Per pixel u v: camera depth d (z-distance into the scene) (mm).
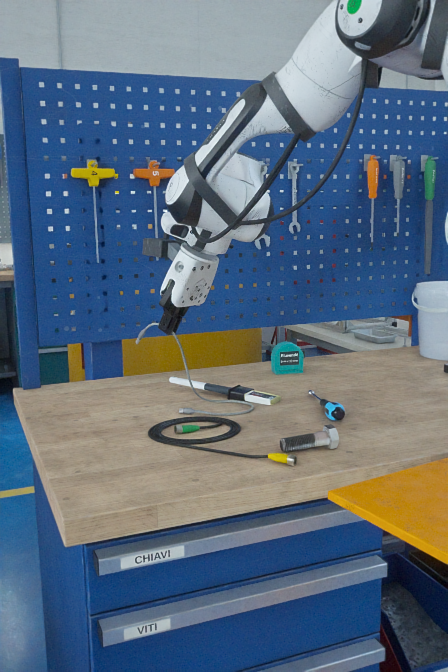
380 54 836
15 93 1454
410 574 1889
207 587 1037
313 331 3159
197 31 5620
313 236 1756
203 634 1047
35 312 1543
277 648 1103
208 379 1627
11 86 1449
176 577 1014
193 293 1275
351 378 1612
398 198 1792
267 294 1734
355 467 1057
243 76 5826
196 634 1042
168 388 1551
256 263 1709
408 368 1702
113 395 1500
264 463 1080
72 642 1162
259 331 3298
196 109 1590
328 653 1137
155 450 1148
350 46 842
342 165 1754
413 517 792
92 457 1121
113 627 960
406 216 1851
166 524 949
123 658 1003
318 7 5977
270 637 1094
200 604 1012
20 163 1480
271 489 1003
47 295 1532
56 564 1297
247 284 1709
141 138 1554
